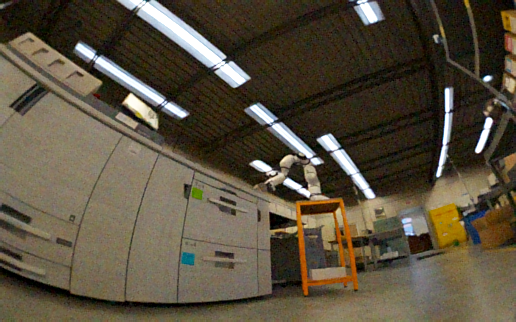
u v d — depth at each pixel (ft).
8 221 0.840
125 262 1.943
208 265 3.006
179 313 1.815
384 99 10.909
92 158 2.242
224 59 7.710
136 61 8.129
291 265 6.991
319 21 6.837
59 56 1.960
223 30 7.288
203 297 2.502
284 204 21.024
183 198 3.361
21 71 1.229
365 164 17.733
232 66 8.232
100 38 6.304
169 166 3.418
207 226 3.482
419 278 3.199
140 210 2.577
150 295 1.884
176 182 3.395
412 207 20.055
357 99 11.072
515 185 2.195
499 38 1.361
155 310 1.725
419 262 7.297
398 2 5.283
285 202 21.740
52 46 5.395
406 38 7.050
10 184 1.052
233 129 13.422
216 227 3.643
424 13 4.402
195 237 3.140
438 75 7.080
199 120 12.489
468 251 4.858
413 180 21.680
